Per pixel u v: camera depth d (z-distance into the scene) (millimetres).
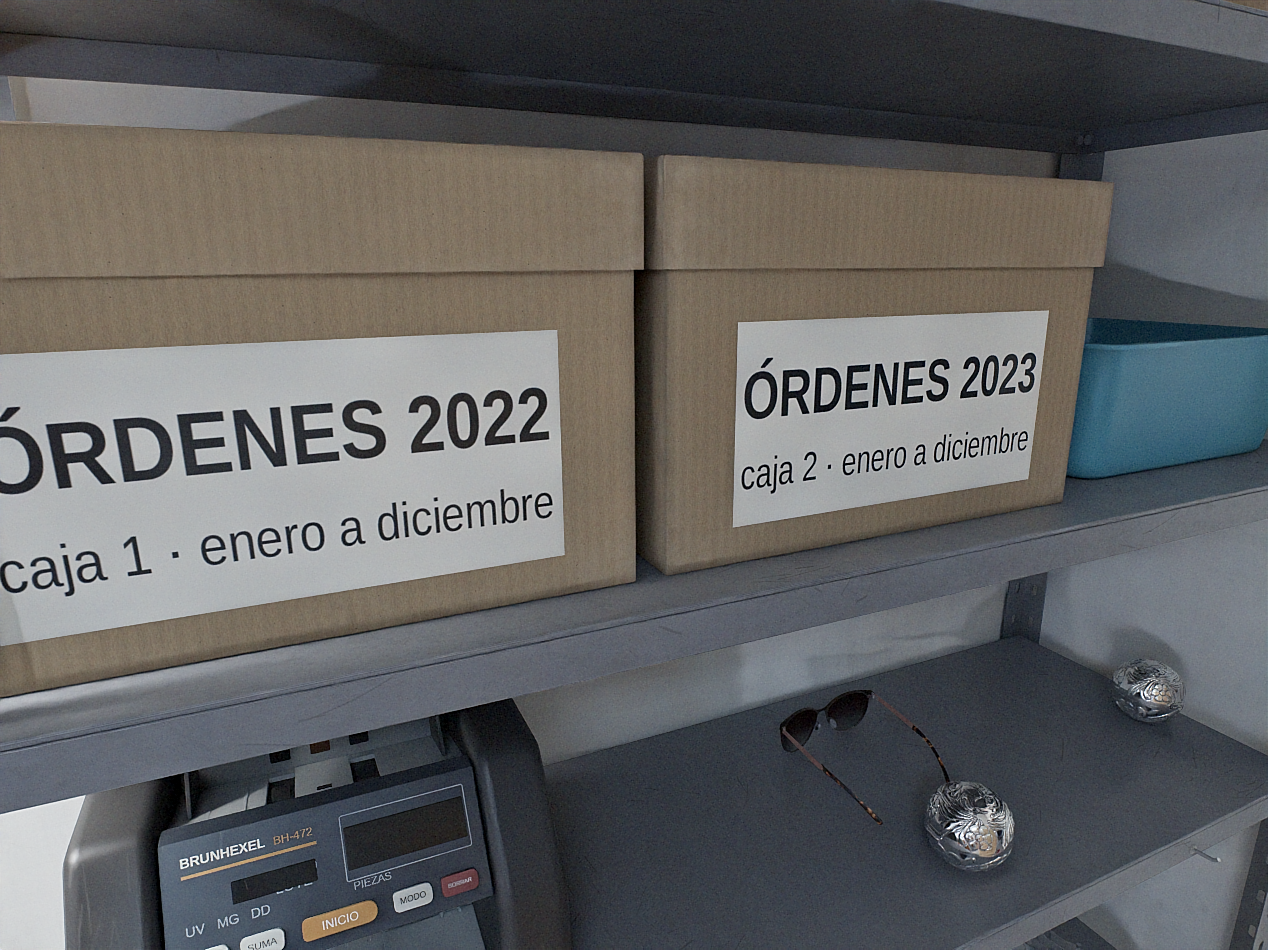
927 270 502
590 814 782
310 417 366
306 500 374
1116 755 866
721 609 443
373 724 372
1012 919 649
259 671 364
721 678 954
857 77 695
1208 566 930
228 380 348
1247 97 773
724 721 941
